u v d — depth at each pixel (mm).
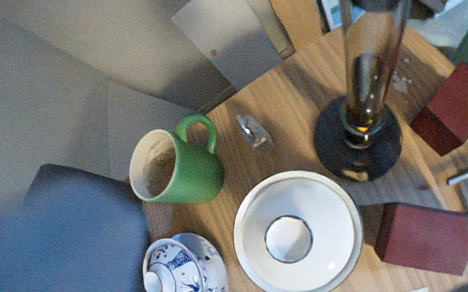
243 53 947
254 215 174
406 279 141
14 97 400
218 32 838
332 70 238
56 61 595
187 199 231
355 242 133
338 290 172
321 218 143
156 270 204
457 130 115
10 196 307
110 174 610
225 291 215
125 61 835
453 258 95
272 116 265
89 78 728
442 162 151
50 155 448
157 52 868
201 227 274
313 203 150
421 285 131
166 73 991
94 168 567
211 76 1123
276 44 1073
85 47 688
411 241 118
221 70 993
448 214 107
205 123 241
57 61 599
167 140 251
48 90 521
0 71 374
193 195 231
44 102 492
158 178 267
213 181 251
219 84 1199
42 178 205
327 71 242
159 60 909
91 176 275
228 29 837
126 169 668
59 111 534
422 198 155
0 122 342
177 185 201
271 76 281
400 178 172
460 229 98
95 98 713
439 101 128
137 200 329
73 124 567
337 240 134
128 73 895
